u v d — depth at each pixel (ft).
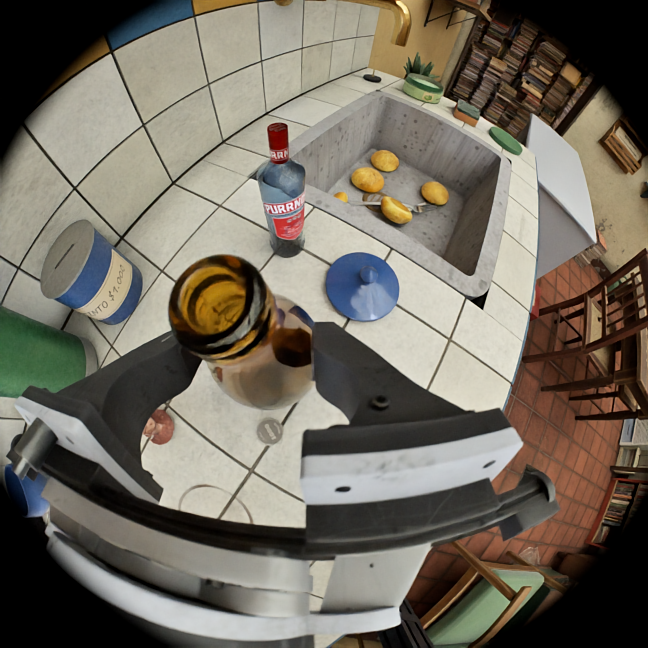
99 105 0.398
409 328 0.873
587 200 2.279
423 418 0.178
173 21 0.336
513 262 1.015
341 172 1.689
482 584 1.780
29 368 0.375
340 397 0.279
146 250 0.885
